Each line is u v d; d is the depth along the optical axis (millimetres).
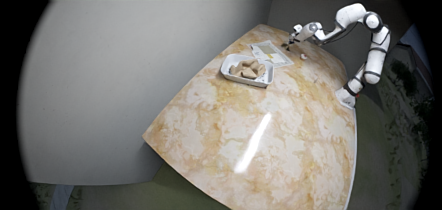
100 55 295
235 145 514
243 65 712
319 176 421
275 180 434
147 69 587
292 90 667
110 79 398
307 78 728
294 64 800
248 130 547
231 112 594
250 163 475
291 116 580
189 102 625
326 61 878
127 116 596
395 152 994
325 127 543
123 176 705
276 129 547
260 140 523
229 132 544
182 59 812
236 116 583
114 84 431
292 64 798
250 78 661
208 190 422
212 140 526
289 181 427
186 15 584
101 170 480
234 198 405
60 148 201
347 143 485
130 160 745
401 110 1650
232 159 485
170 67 750
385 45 189
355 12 236
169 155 489
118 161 622
